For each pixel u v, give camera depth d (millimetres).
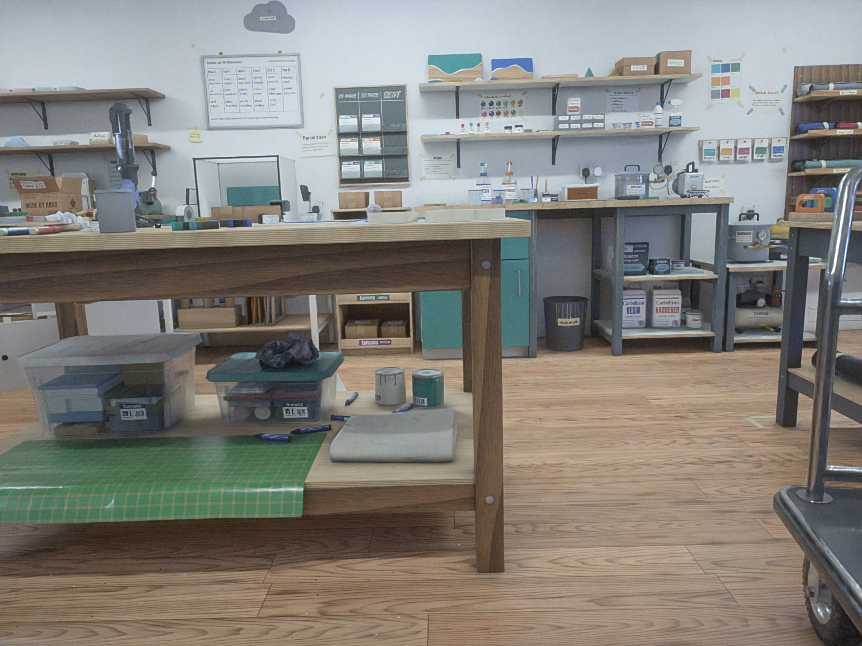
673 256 4253
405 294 3875
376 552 1683
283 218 3643
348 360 3837
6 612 1475
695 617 1381
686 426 2543
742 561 1588
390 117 4092
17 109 4121
